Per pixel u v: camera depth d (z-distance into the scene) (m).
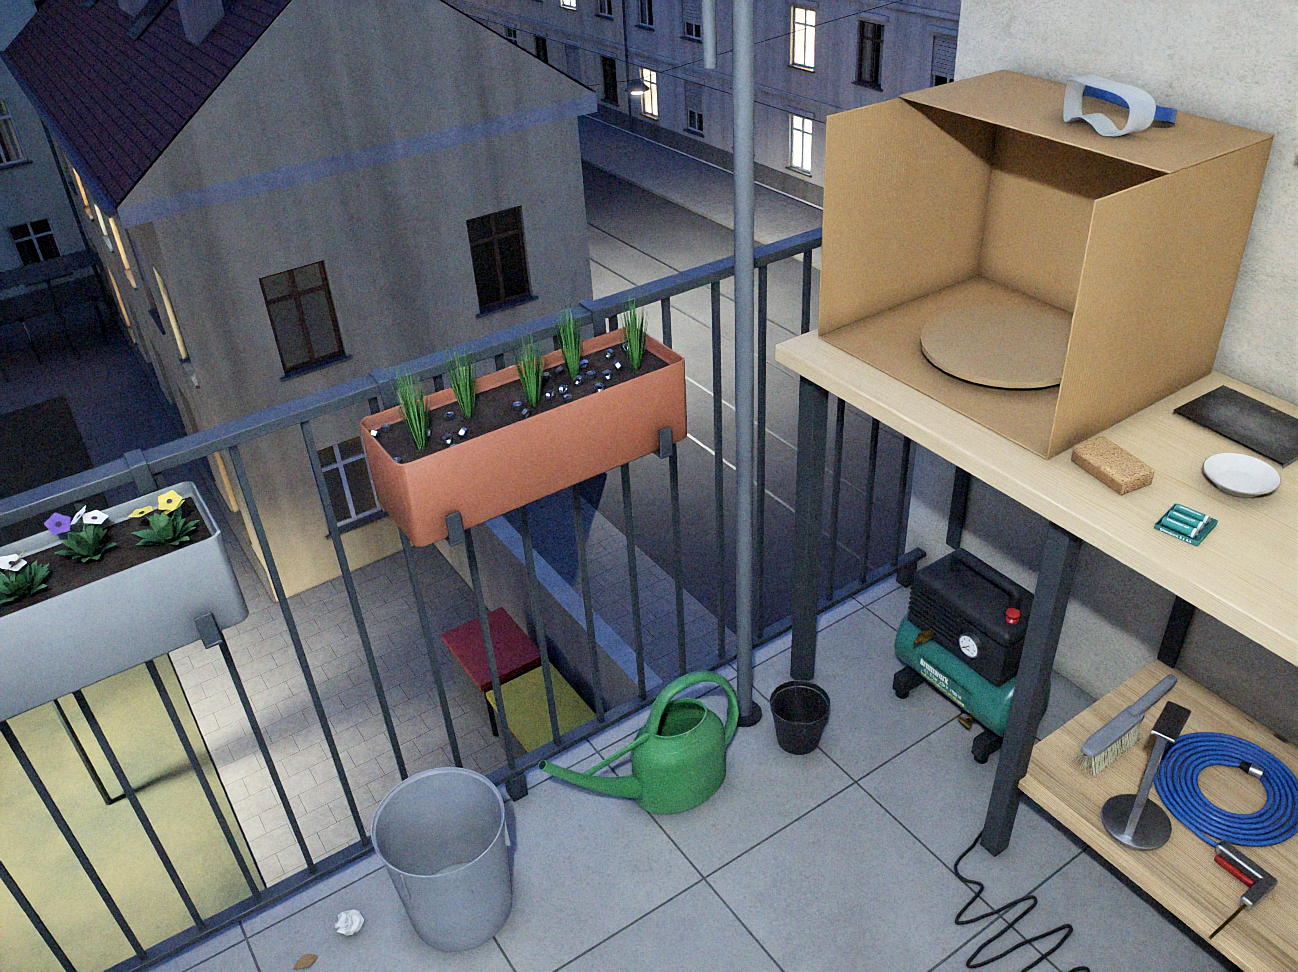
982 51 2.009
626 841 2.136
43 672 1.309
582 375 1.709
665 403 1.705
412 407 1.525
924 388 1.823
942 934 1.926
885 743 2.309
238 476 1.547
